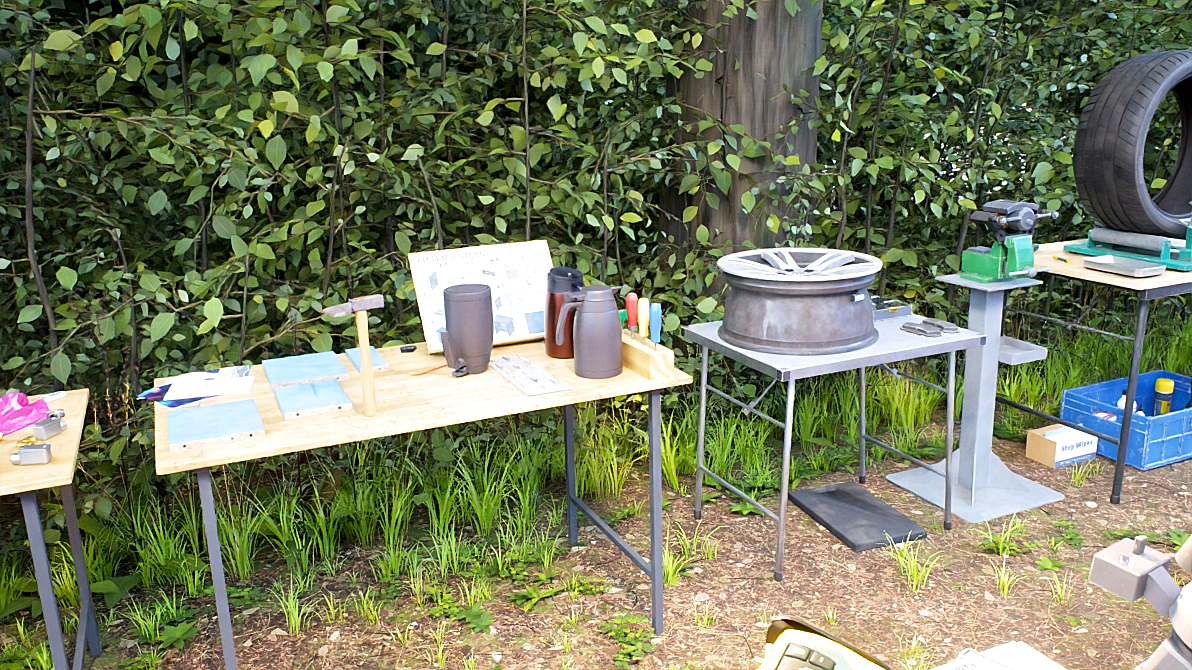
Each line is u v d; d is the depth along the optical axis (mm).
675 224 4225
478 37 5886
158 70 3487
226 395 2510
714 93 3928
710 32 3866
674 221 4228
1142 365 4693
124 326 2963
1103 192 3402
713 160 4007
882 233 4924
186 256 3740
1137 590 946
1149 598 954
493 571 3076
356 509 3336
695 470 3610
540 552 3168
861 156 4075
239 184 3153
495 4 4359
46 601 2081
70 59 3276
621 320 2706
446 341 2526
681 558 3080
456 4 5233
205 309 2881
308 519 3532
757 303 2976
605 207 3519
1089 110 3408
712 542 3262
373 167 3319
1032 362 4590
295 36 3263
